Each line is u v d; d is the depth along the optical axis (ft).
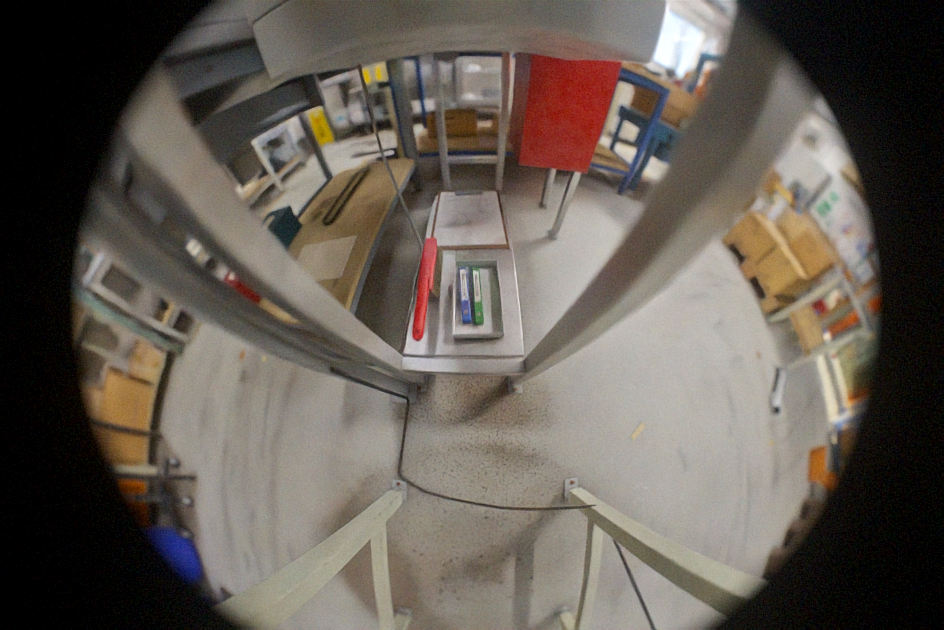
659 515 1.070
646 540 0.432
